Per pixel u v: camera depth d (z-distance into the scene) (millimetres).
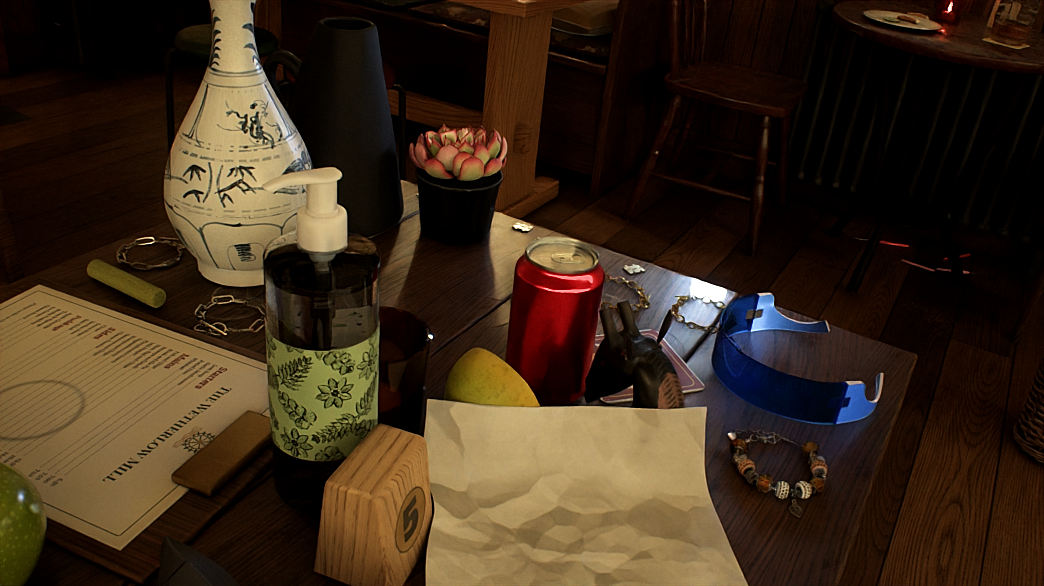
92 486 549
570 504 588
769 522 595
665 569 546
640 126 3131
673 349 773
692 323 820
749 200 2666
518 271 637
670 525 581
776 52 3015
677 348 778
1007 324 2489
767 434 680
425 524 536
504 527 563
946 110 2816
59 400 618
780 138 2897
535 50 2518
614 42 2740
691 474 615
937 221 2547
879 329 2384
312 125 846
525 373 658
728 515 597
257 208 734
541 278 623
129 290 745
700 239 2773
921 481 1830
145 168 2806
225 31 704
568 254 649
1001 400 2135
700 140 3261
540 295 624
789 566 561
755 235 2676
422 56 3142
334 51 826
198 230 739
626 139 3052
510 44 2385
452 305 803
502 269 874
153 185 2701
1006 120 2427
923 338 2366
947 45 2137
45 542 514
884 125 2637
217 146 718
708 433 675
